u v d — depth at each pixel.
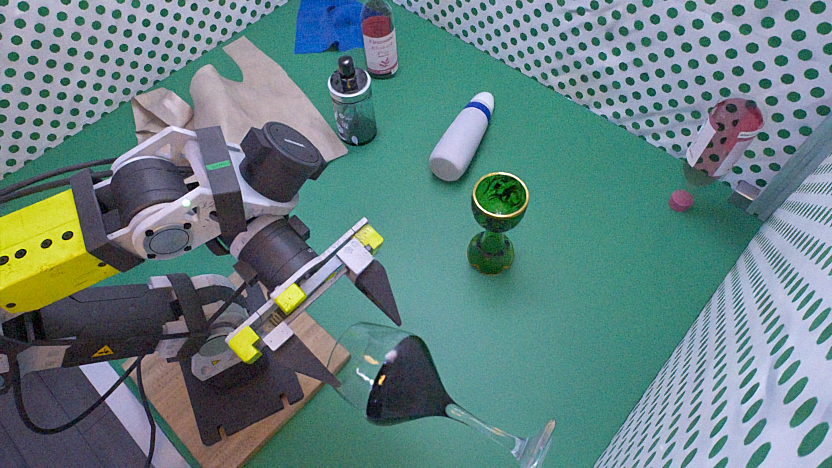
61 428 0.523
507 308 0.727
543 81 0.946
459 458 0.629
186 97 0.967
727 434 0.269
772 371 0.274
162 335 0.490
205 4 0.972
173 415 0.651
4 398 1.519
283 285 0.448
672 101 0.791
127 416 0.671
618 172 0.842
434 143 0.888
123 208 0.396
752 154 0.757
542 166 0.854
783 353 0.278
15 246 0.384
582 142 0.877
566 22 0.830
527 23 0.885
